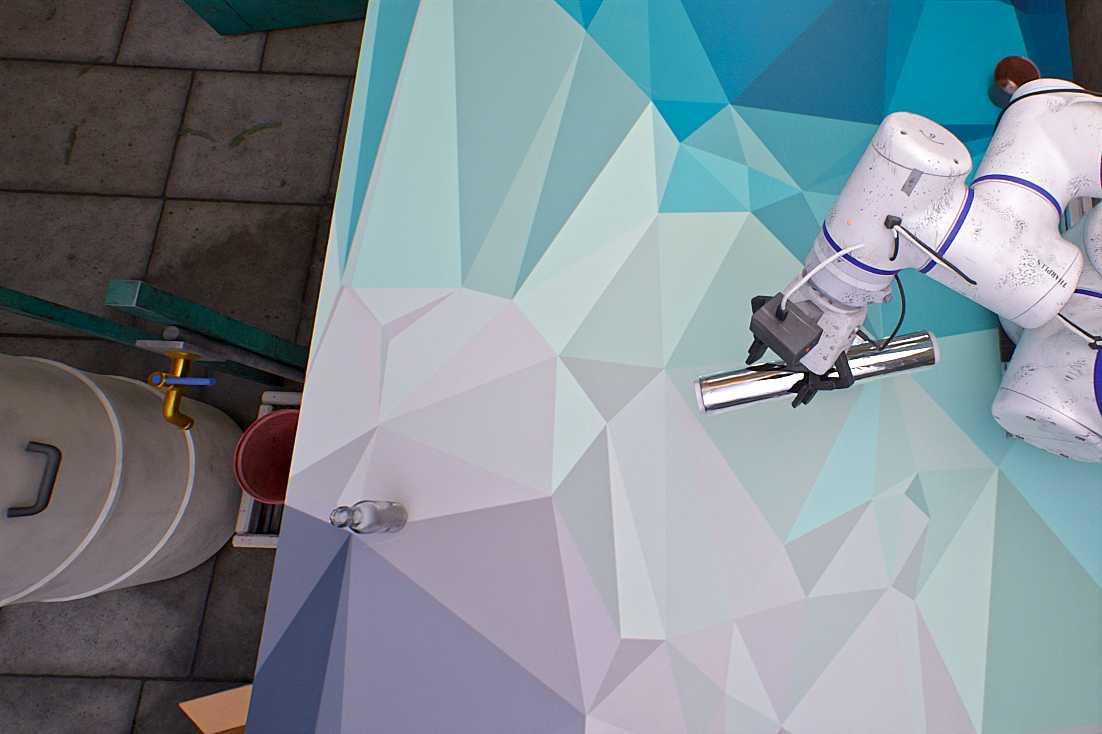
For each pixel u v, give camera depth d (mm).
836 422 1190
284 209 2085
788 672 1095
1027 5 1395
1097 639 1114
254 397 1950
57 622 1806
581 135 1311
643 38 1363
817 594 1124
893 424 1191
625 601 1117
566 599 1116
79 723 1751
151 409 1600
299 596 1110
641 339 1219
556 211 1274
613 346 1216
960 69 1358
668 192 1286
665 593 1121
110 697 1766
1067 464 1180
